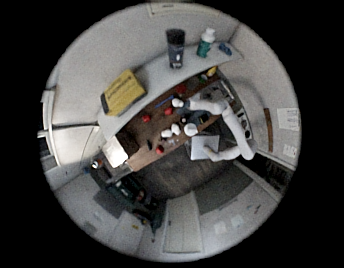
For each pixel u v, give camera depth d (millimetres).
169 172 1862
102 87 230
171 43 126
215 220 573
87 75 112
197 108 466
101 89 235
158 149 787
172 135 825
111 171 1018
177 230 707
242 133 253
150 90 303
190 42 218
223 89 704
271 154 298
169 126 816
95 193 796
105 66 149
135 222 923
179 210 1394
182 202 1662
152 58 267
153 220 1163
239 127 261
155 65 283
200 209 1082
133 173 1970
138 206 1547
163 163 1839
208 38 110
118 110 269
